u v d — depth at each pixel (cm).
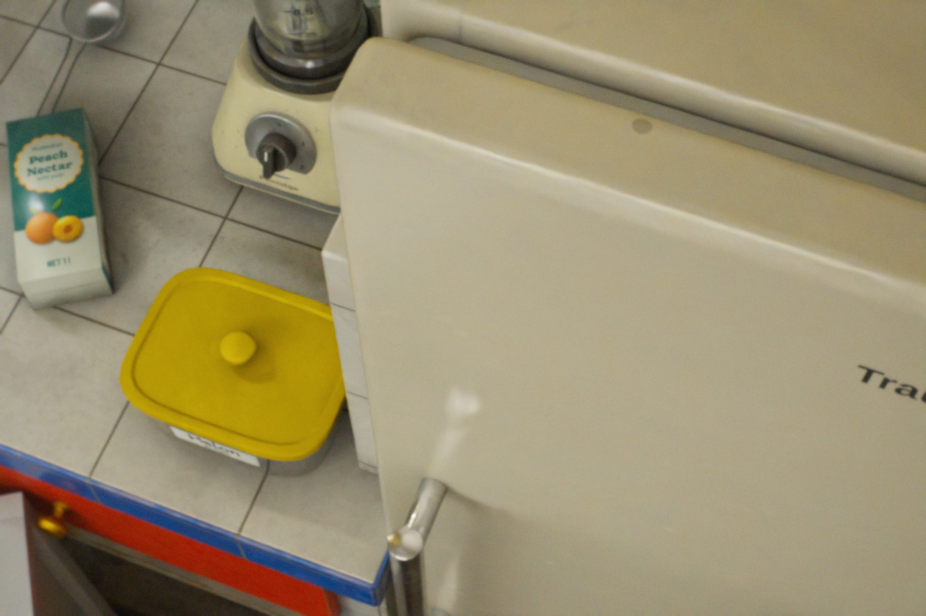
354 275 71.5
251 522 127.8
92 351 135.7
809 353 61.9
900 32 61.3
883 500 71.6
